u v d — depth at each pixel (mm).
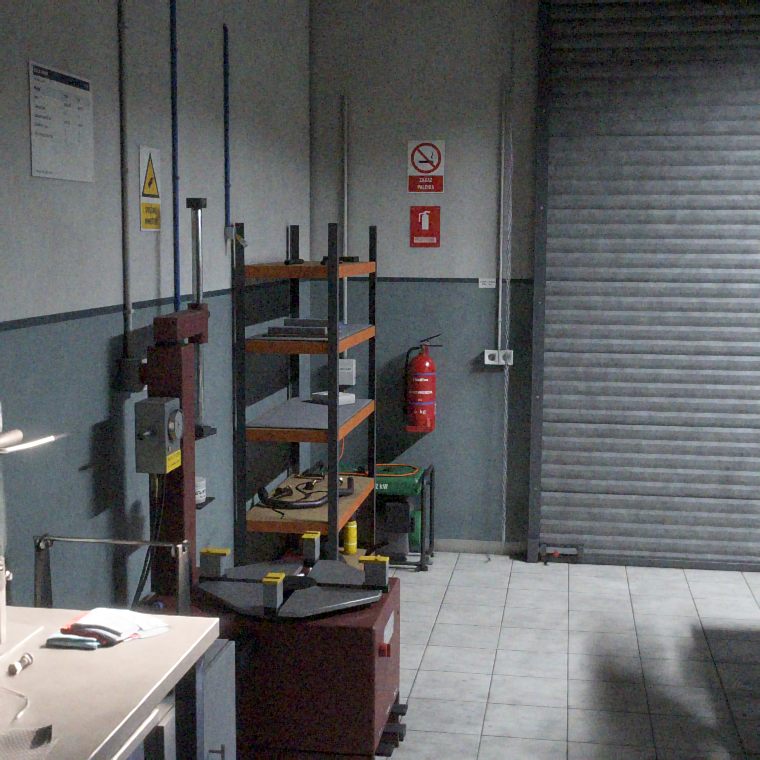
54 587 3385
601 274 6307
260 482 5645
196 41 4527
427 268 6502
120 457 3861
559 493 6447
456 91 6366
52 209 3309
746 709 4466
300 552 5225
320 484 5943
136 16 3903
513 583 6073
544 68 6181
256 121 5411
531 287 6426
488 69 6326
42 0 3214
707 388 6272
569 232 6307
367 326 5878
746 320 6209
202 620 2643
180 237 4399
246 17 5204
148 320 4086
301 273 5025
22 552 3179
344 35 6424
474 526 6630
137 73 3925
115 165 3757
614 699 4555
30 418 3206
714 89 6131
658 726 4305
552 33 6234
